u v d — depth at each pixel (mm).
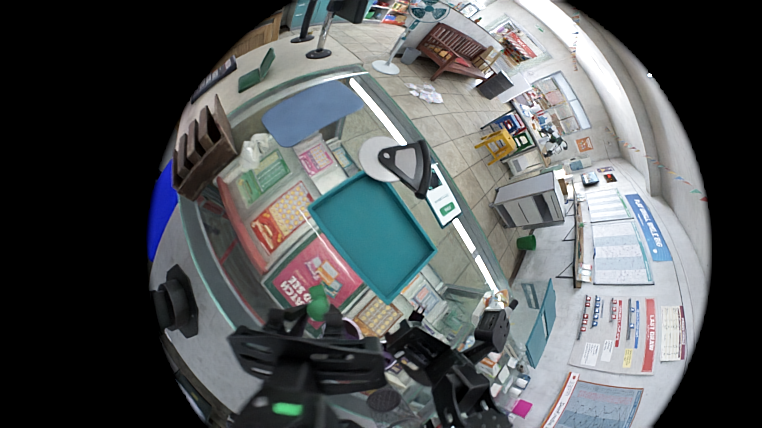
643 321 414
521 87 2201
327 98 188
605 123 1633
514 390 765
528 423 613
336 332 112
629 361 344
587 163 2739
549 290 263
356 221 235
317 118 186
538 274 1856
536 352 241
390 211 267
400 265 274
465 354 160
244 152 99
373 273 248
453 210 343
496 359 635
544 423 511
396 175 258
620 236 1114
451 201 341
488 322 170
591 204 1908
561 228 2146
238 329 61
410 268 285
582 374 644
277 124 141
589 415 315
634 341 406
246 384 133
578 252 1433
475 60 1733
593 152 2582
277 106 128
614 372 409
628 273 806
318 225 191
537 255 2125
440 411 100
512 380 788
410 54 1096
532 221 1677
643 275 613
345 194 224
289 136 161
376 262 251
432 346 165
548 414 556
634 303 595
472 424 77
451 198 342
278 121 140
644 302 489
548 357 1002
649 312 389
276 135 145
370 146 230
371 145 231
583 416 348
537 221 1629
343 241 223
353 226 232
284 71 101
